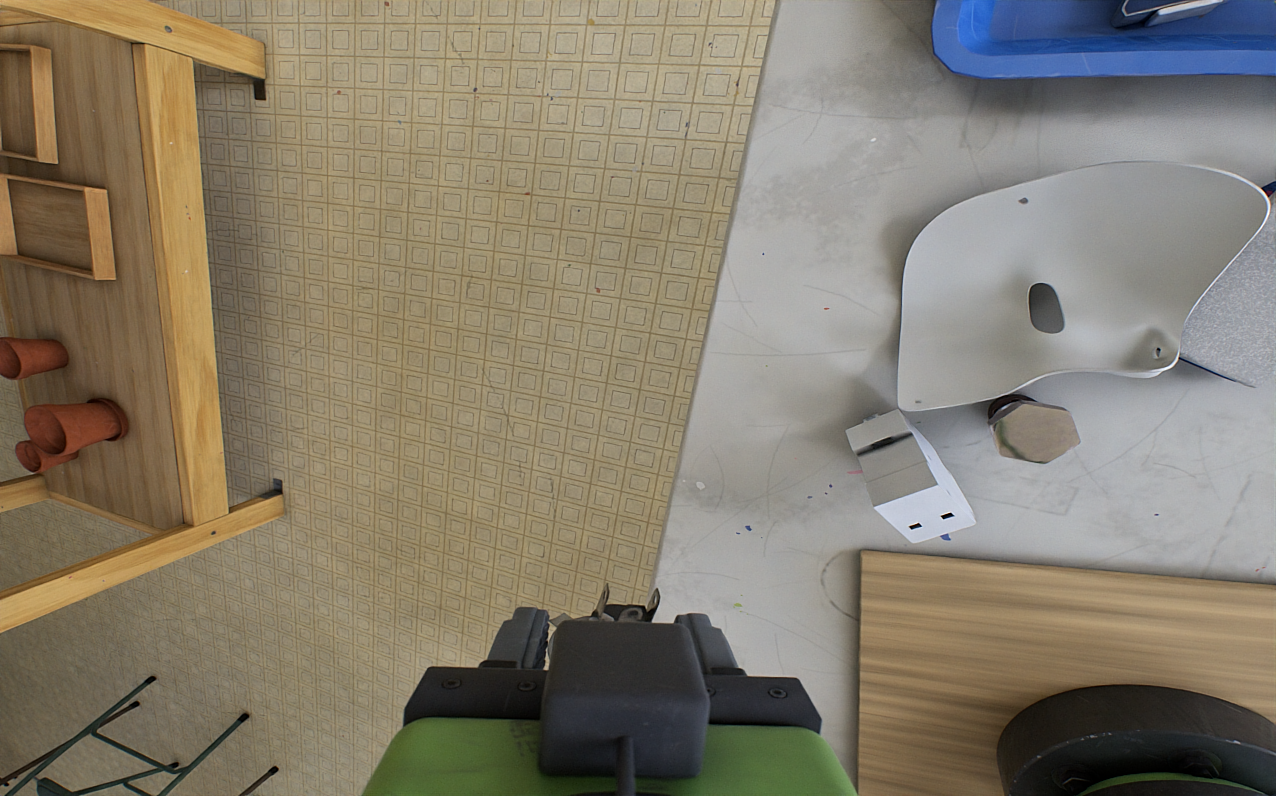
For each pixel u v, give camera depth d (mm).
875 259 380
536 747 125
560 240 1229
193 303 1342
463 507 1517
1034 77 306
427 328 1398
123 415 1455
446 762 119
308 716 2006
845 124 364
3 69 1261
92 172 1264
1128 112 319
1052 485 383
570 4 1093
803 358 412
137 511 1560
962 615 416
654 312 1208
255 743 2165
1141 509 371
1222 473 351
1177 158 318
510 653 175
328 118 1326
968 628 417
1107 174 296
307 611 1846
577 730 115
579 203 1194
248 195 1461
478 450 1450
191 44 1194
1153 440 358
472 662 1669
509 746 125
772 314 411
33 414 1389
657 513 1337
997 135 341
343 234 1401
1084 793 359
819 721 143
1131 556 380
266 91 1359
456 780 114
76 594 1287
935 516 331
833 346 403
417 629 1704
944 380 364
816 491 436
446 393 1433
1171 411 351
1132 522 374
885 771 472
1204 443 350
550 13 1109
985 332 365
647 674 125
